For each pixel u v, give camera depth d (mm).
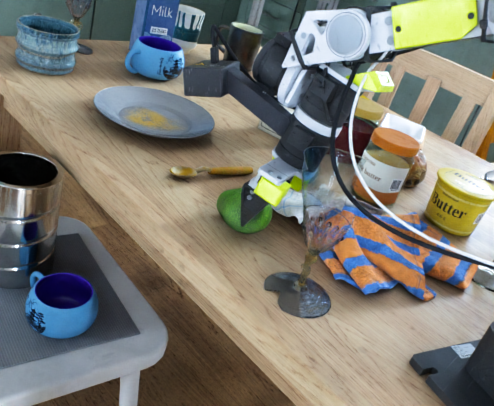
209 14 3610
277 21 3525
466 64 2726
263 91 653
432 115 2893
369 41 547
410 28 522
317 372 538
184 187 780
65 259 1037
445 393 546
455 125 1577
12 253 895
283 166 627
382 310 654
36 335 865
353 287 679
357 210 726
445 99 2829
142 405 1364
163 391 1416
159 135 850
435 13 506
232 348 1613
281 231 747
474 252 846
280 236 736
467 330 665
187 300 1740
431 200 895
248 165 898
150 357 901
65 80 999
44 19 1036
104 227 1954
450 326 663
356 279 664
